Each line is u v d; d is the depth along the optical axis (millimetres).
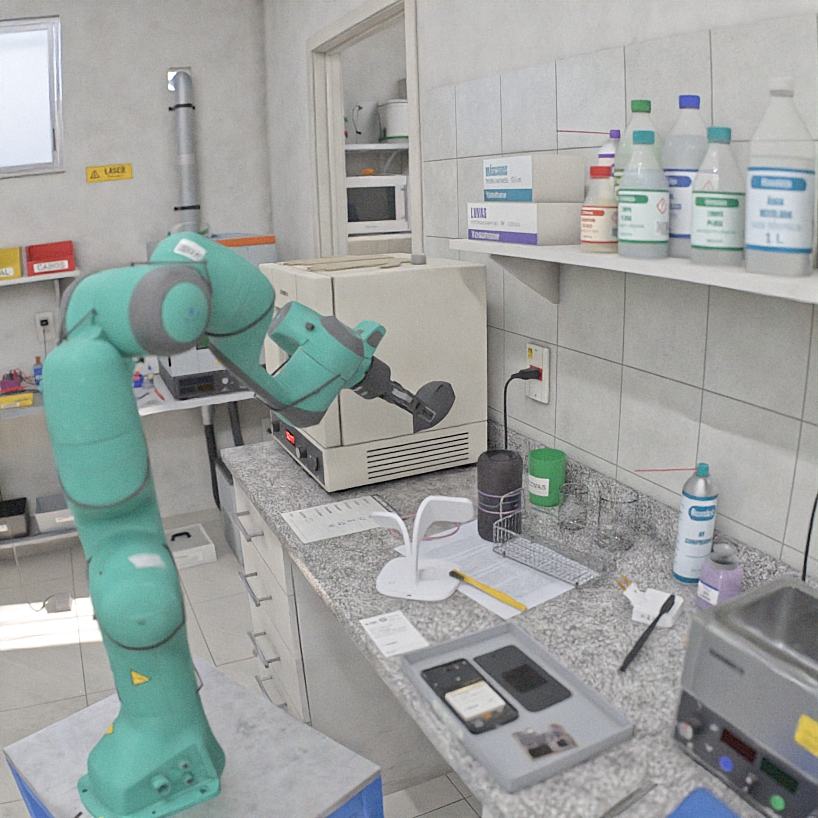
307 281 1422
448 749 812
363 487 1579
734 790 698
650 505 1293
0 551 3083
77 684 2252
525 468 1656
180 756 900
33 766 946
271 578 1643
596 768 757
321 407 1162
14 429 2994
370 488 1573
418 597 1128
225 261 903
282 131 2944
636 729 815
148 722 886
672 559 1217
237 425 3379
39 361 2846
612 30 1180
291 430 1689
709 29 991
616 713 820
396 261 1595
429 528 1378
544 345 1536
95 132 2828
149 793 876
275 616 1684
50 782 918
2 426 2966
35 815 988
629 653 948
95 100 2789
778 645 781
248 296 937
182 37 2870
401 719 1760
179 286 779
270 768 978
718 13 967
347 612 1101
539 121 1410
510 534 1296
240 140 3115
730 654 679
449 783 1853
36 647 2447
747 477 1090
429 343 1530
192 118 2930
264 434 3524
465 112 1650
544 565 1196
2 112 2666
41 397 2604
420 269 1479
